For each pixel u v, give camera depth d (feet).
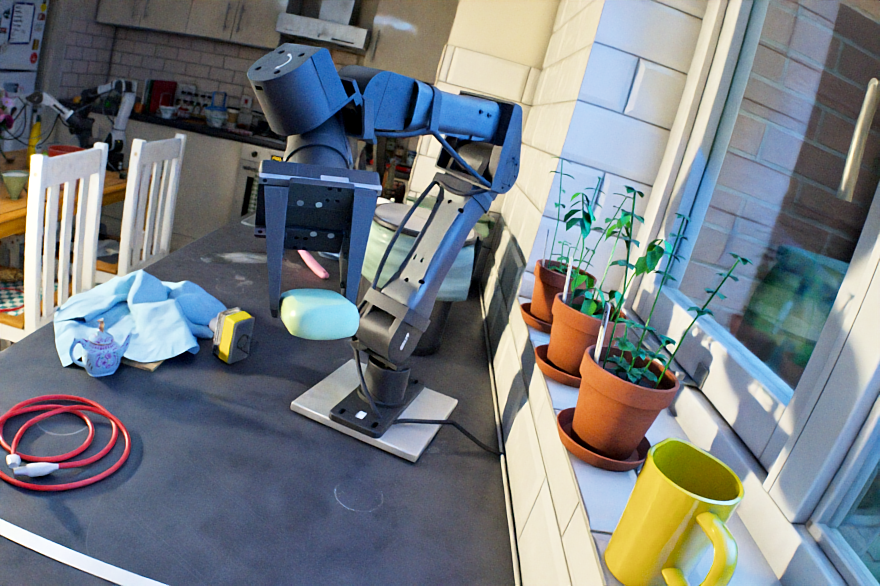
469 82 4.612
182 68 12.652
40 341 2.308
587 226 2.057
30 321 4.944
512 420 2.584
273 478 1.991
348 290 1.473
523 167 4.213
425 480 2.237
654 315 2.742
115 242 7.720
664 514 1.095
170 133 11.325
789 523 1.343
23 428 1.729
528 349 2.609
